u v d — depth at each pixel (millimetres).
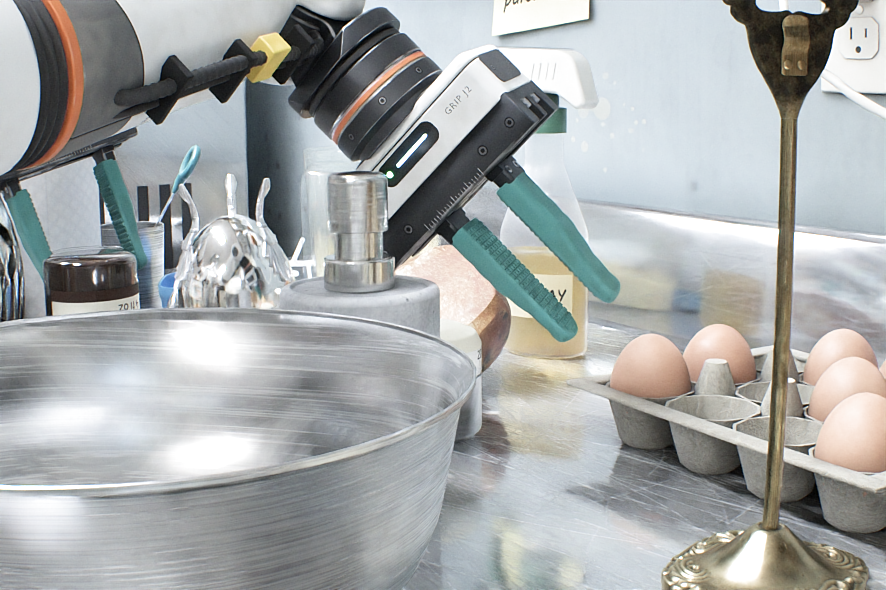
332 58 536
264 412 461
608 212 929
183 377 465
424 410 403
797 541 425
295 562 284
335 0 538
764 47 394
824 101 787
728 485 550
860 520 476
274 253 684
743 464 531
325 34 543
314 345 453
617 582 442
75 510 256
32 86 363
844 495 475
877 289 715
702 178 896
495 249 568
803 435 546
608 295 546
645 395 596
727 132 868
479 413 639
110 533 259
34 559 259
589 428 651
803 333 770
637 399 587
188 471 459
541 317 560
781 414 419
